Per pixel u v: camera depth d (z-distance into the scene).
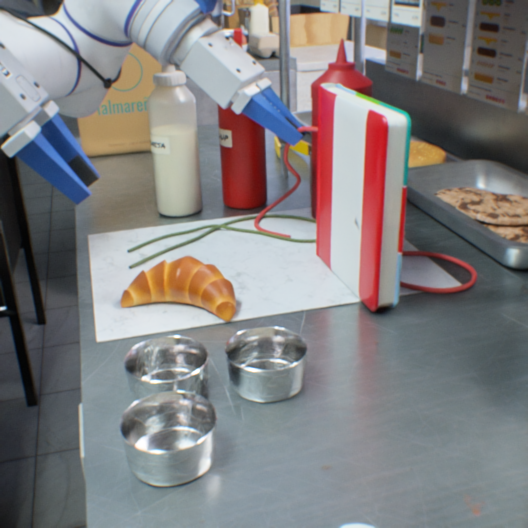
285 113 0.825
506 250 0.766
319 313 0.704
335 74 0.858
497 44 1.051
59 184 0.636
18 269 3.065
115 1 0.797
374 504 0.457
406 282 0.755
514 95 1.026
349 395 0.571
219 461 0.503
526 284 0.730
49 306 2.716
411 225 0.918
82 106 0.922
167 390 0.546
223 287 0.701
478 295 0.725
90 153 1.311
